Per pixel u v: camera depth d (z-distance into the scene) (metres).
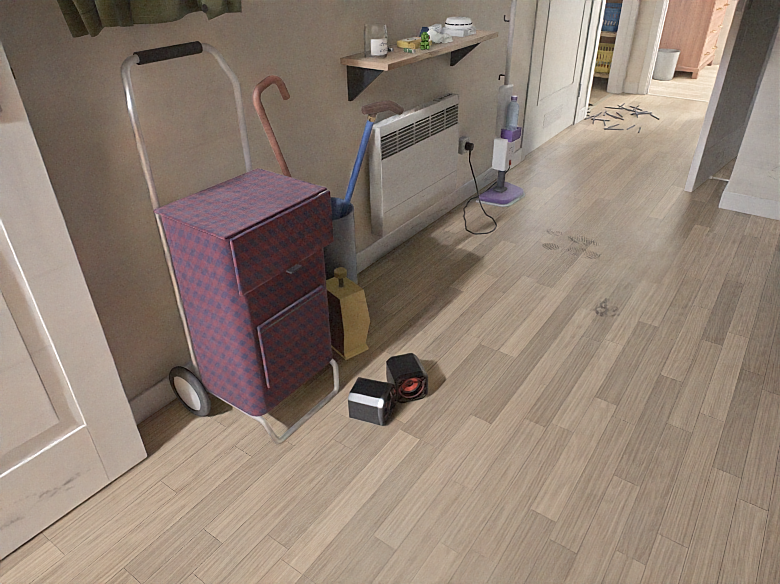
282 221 1.345
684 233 2.695
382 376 1.856
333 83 1.948
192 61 1.484
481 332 2.052
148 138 1.448
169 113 1.475
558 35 3.445
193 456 1.582
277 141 1.816
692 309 2.162
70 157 1.304
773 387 1.794
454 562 1.310
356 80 1.977
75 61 1.251
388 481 1.504
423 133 2.413
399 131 2.206
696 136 3.927
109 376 1.393
